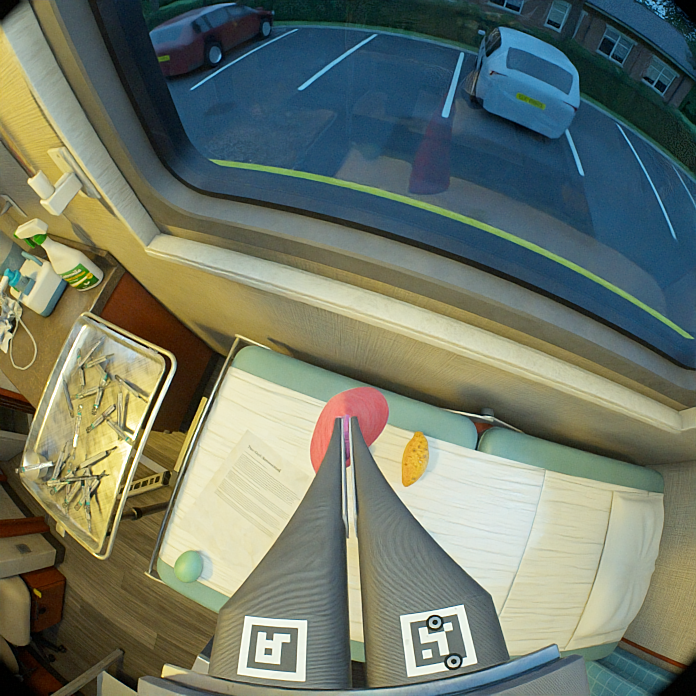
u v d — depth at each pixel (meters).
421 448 0.558
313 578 0.073
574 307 0.315
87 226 0.514
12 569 0.606
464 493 0.567
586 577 0.467
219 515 0.536
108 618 0.902
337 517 0.096
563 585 0.467
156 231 0.426
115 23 0.132
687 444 0.452
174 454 1.303
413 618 0.058
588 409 0.503
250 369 0.655
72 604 0.883
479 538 0.528
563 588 0.464
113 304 0.703
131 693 0.574
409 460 0.552
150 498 1.211
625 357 0.298
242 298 0.606
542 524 0.532
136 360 0.525
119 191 0.319
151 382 0.511
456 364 0.540
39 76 0.122
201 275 0.565
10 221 0.638
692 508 0.463
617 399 0.344
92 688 0.614
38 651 0.616
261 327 0.749
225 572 0.490
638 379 0.318
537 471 0.578
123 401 0.495
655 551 0.408
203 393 1.420
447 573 0.070
